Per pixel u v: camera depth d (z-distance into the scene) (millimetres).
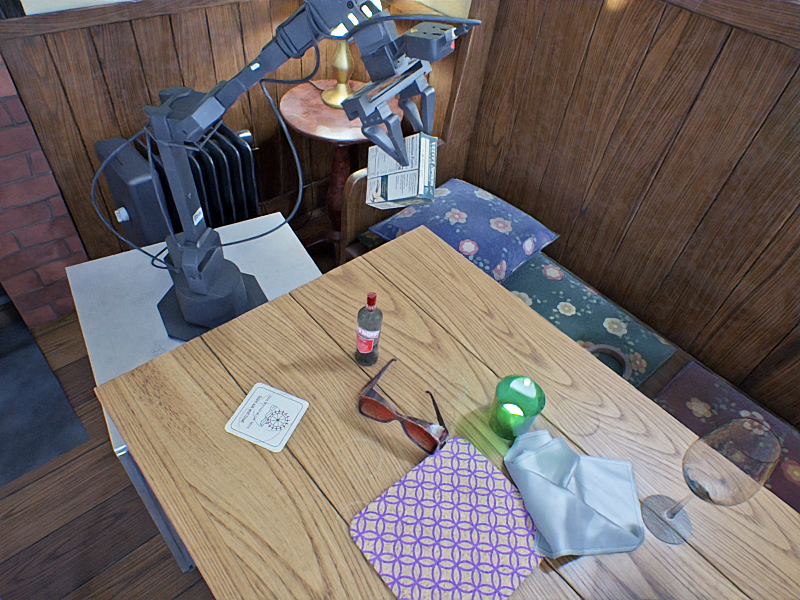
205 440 797
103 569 1334
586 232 1497
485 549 723
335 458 797
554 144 1456
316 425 831
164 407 828
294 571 687
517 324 1016
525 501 764
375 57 682
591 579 715
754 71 1047
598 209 1437
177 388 852
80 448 1538
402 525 734
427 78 1765
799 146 1045
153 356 1027
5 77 1347
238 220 1786
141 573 1335
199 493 743
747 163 1124
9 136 1428
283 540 711
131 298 1120
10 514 1401
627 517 777
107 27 1443
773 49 1011
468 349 965
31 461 1496
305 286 1032
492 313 1030
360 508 750
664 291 1395
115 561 1348
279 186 2175
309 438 815
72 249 1730
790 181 1080
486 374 929
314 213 2365
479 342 977
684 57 1127
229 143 1578
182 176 890
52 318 1829
